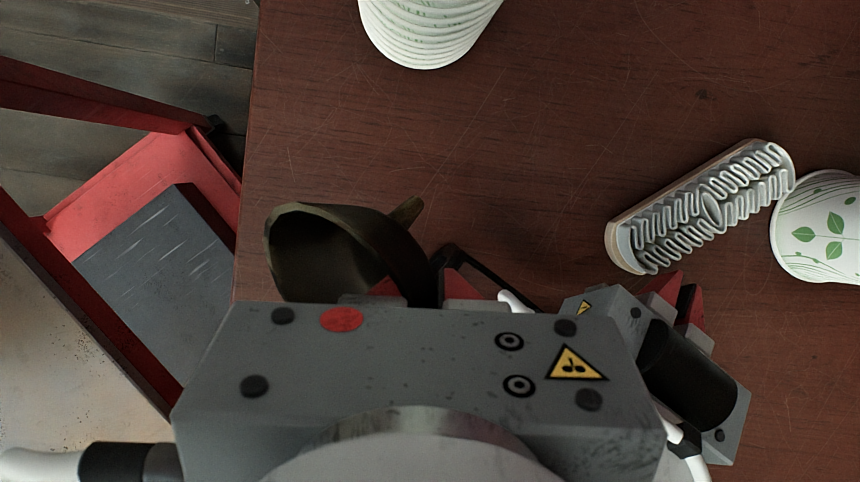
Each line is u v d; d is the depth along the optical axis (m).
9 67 0.574
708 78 0.380
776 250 0.398
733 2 0.374
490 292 0.389
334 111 0.363
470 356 0.139
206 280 1.022
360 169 0.369
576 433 0.120
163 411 0.424
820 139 0.393
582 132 0.378
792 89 0.386
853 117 0.392
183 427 0.119
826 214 0.357
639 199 0.388
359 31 0.357
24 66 0.606
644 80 0.376
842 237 0.344
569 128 0.377
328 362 0.134
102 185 1.079
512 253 0.386
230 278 1.025
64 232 1.086
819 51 0.383
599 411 0.124
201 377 0.128
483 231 0.382
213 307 1.030
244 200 0.366
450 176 0.375
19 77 0.579
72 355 0.409
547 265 0.390
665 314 0.313
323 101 0.361
